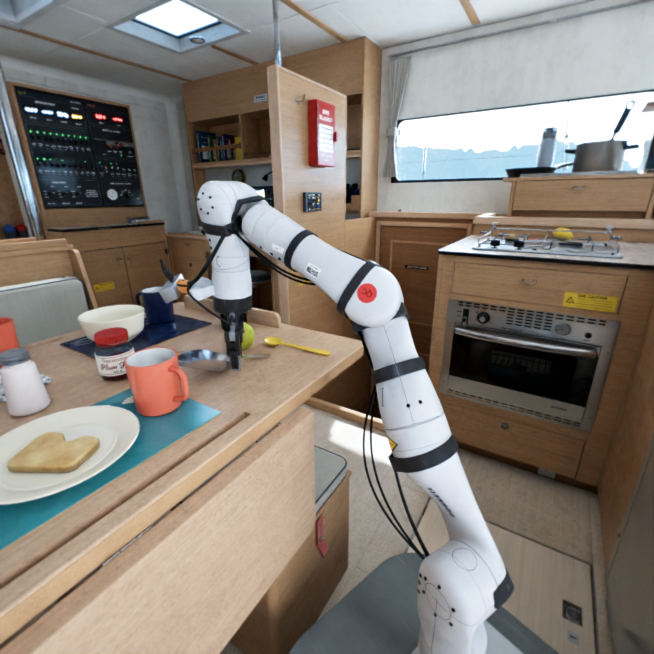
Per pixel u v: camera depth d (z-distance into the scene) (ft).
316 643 2.255
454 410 5.140
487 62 6.939
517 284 4.250
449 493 1.652
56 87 9.032
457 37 7.079
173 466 1.651
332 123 6.075
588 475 4.432
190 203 12.453
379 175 8.676
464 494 1.649
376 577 2.641
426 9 6.194
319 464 3.215
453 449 1.651
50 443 1.643
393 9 6.183
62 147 8.584
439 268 4.682
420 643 1.795
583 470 4.447
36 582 1.125
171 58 8.267
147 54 8.022
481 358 5.636
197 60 8.403
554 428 4.488
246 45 7.596
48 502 1.400
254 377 2.385
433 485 1.654
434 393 1.739
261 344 2.916
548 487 4.708
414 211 8.477
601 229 5.313
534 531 4.097
